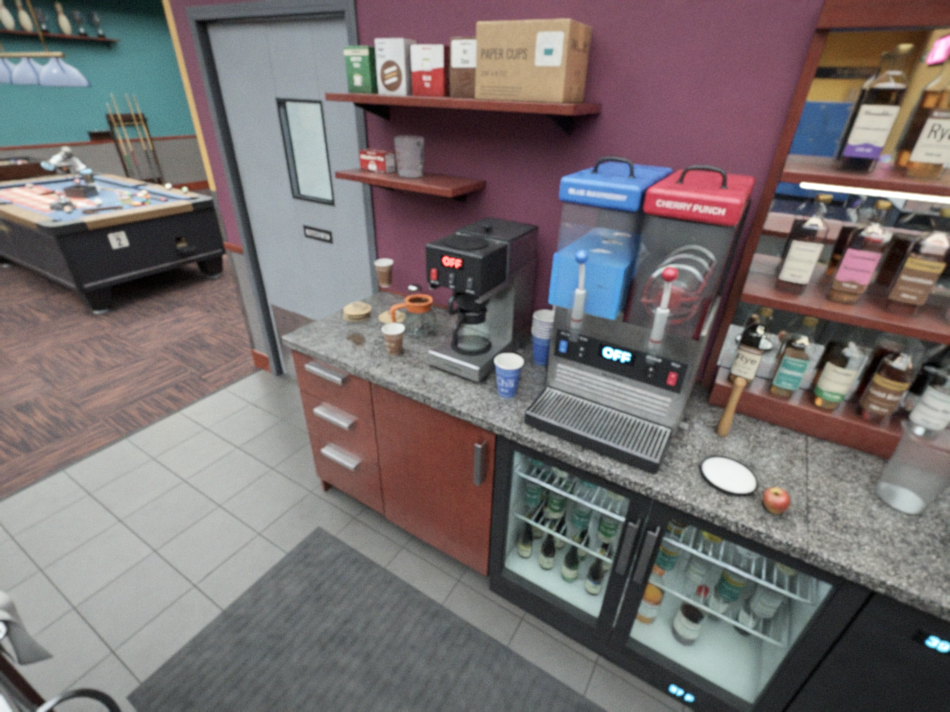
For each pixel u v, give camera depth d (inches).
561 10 55.90
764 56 47.99
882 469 51.69
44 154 265.20
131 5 279.52
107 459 99.46
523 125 64.12
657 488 48.26
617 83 56.01
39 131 260.75
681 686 61.05
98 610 71.40
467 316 63.41
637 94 55.39
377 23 69.22
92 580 75.60
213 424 110.51
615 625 62.01
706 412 60.00
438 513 73.36
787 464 51.95
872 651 43.94
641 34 52.72
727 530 46.76
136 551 80.44
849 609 43.38
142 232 161.36
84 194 178.10
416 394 62.47
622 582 57.86
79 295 156.46
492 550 69.69
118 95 286.37
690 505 46.90
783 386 56.47
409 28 66.92
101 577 76.09
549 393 59.57
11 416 110.93
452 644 68.33
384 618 71.37
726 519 45.38
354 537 84.19
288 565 78.73
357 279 97.01
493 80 55.08
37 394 118.80
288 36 80.20
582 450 52.99
